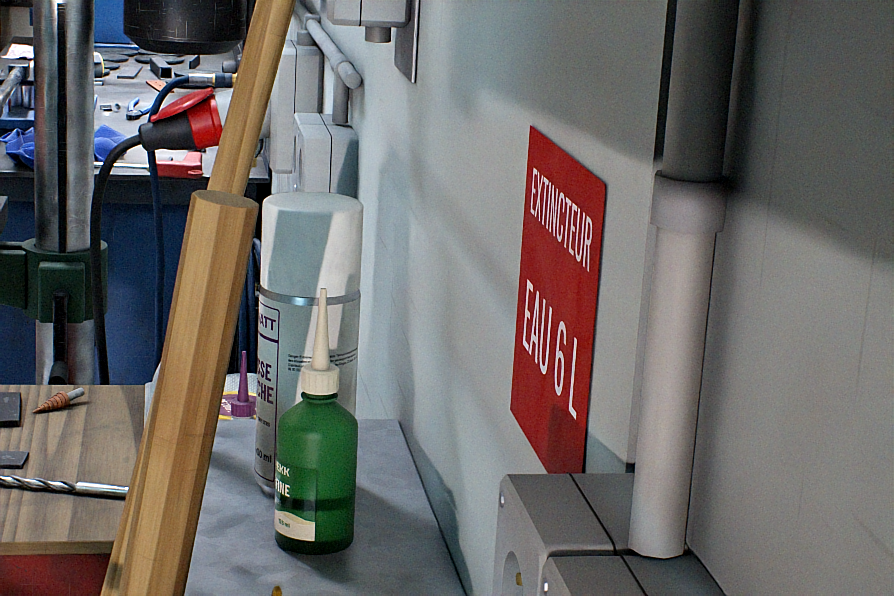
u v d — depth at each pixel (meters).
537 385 0.789
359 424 1.246
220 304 0.856
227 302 0.859
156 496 0.879
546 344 0.771
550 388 0.762
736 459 0.515
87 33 2.167
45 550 1.537
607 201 0.671
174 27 2.127
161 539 0.885
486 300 0.924
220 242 0.846
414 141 1.204
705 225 0.514
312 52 1.920
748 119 0.508
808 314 0.459
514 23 0.858
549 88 0.776
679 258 0.519
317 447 0.989
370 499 1.102
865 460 0.420
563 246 0.740
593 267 0.687
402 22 1.199
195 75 2.583
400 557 1.014
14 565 1.540
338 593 0.960
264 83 1.118
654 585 0.526
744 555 0.507
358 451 1.190
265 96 1.123
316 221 1.035
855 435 0.426
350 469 1.006
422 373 1.153
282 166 1.946
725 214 0.526
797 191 0.468
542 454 0.776
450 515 1.032
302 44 1.951
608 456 0.665
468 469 0.973
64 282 2.188
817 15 0.455
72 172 2.198
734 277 0.519
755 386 0.499
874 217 0.417
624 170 0.646
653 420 0.535
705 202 0.512
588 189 0.697
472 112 0.974
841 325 0.436
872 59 0.419
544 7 0.789
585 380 0.698
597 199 0.682
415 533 1.051
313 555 1.010
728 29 0.502
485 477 0.921
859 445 0.424
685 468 0.540
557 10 0.762
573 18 0.732
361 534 1.045
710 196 0.512
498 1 0.900
